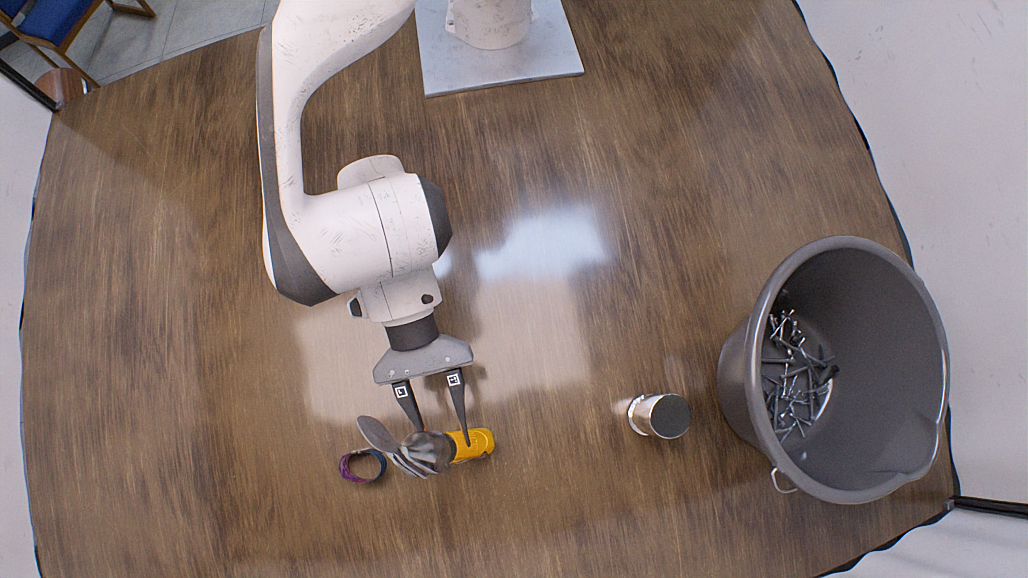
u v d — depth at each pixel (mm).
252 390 747
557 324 776
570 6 939
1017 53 451
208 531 683
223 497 700
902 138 760
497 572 680
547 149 851
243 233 815
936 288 739
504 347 767
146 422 727
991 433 608
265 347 765
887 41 719
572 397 748
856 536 677
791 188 838
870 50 775
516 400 747
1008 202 547
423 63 883
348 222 418
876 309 625
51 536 657
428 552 687
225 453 719
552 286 791
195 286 790
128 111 893
